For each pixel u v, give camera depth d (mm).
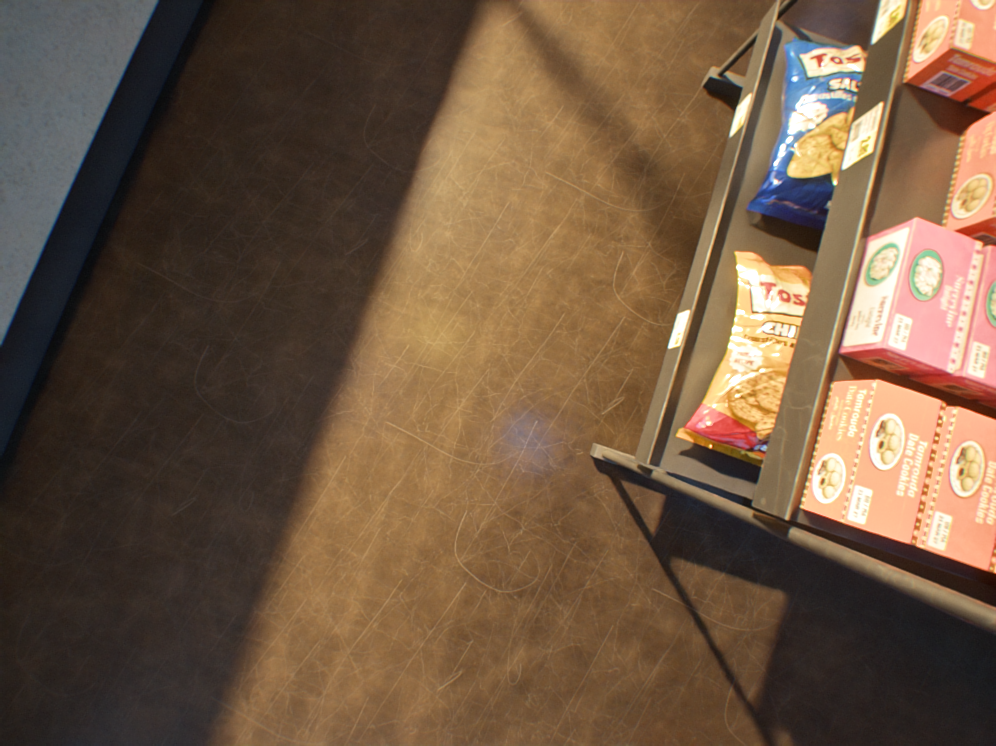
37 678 670
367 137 765
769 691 686
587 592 697
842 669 691
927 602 238
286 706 673
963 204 367
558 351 734
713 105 782
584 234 754
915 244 333
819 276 373
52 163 609
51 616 680
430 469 712
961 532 312
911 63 391
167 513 699
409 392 723
